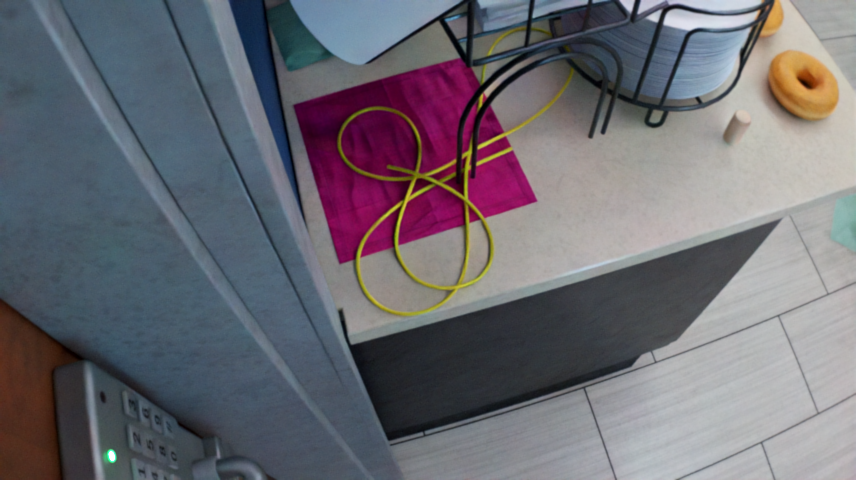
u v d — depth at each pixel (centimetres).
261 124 31.4
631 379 153.9
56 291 31.0
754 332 158.2
